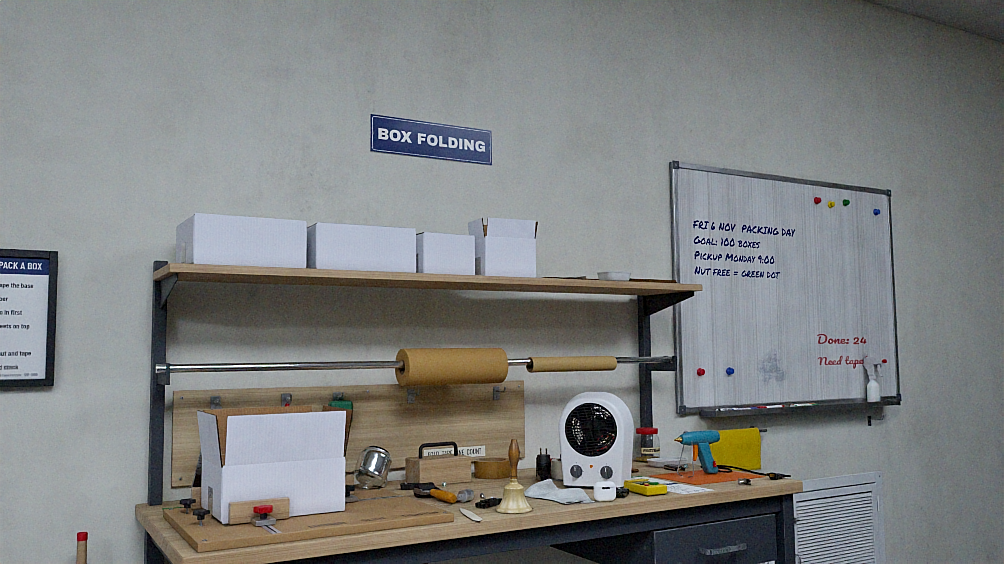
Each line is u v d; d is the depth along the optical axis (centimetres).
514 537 189.0
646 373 283.3
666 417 292.8
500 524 184.1
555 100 279.6
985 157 402.3
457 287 241.0
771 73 332.7
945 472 368.4
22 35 202.8
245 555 157.0
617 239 288.1
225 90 225.9
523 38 275.2
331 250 208.1
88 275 206.0
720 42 319.9
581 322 278.0
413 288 248.8
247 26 230.2
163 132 217.2
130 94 213.9
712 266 306.9
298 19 237.6
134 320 210.3
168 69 219.0
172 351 214.2
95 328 205.8
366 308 241.0
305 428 180.4
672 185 300.4
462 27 264.0
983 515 379.7
